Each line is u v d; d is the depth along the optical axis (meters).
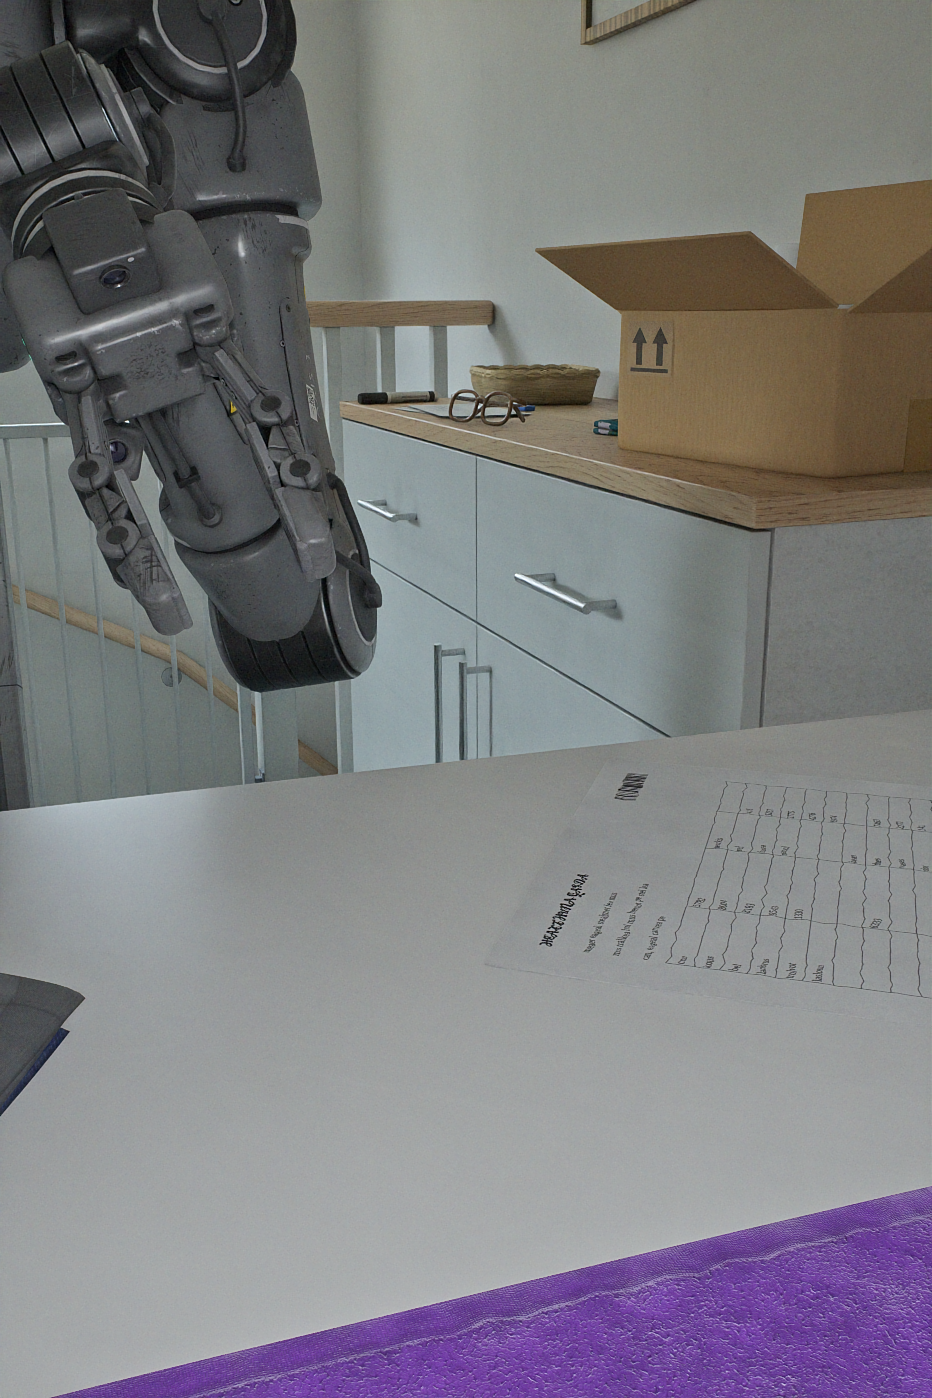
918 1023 0.397
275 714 2.549
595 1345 0.273
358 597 0.791
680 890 0.487
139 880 0.501
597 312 2.098
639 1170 0.331
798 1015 0.402
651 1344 0.273
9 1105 0.358
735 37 1.668
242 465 0.682
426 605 1.775
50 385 0.513
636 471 1.169
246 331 0.773
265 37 0.753
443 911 0.473
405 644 1.884
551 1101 0.360
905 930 0.455
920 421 1.126
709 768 0.616
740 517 1.017
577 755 0.637
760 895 0.483
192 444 0.660
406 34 2.798
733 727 1.063
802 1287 0.289
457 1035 0.392
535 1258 0.301
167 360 0.512
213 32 0.740
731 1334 0.276
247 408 0.499
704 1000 0.411
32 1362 0.273
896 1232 0.306
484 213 2.495
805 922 0.462
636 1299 0.285
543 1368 0.267
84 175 0.521
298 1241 0.307
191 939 0.454
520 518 1.435
